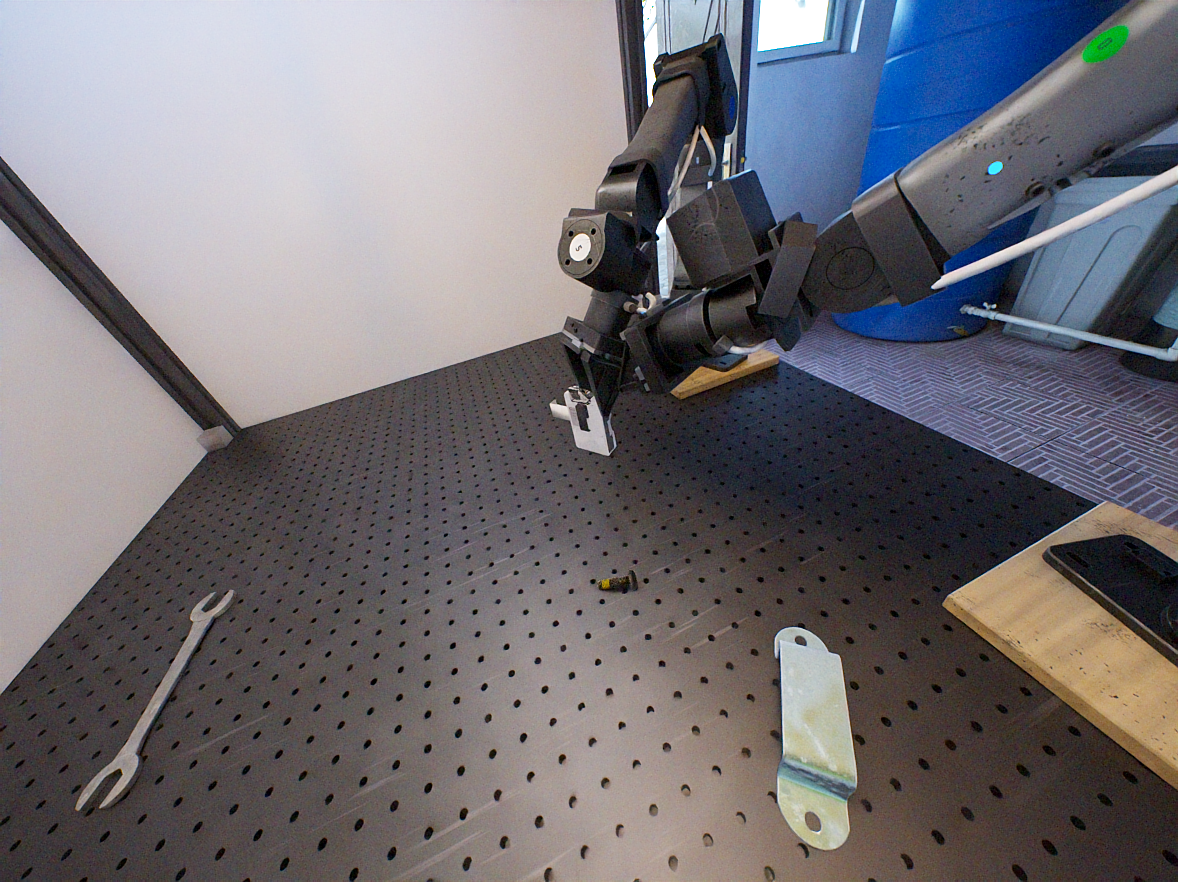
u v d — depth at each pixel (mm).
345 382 897
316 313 807
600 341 434
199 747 330
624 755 276
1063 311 1845
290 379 852
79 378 600
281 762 310
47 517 499
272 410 870
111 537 564
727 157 2017
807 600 344
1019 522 370
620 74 790
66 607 485
